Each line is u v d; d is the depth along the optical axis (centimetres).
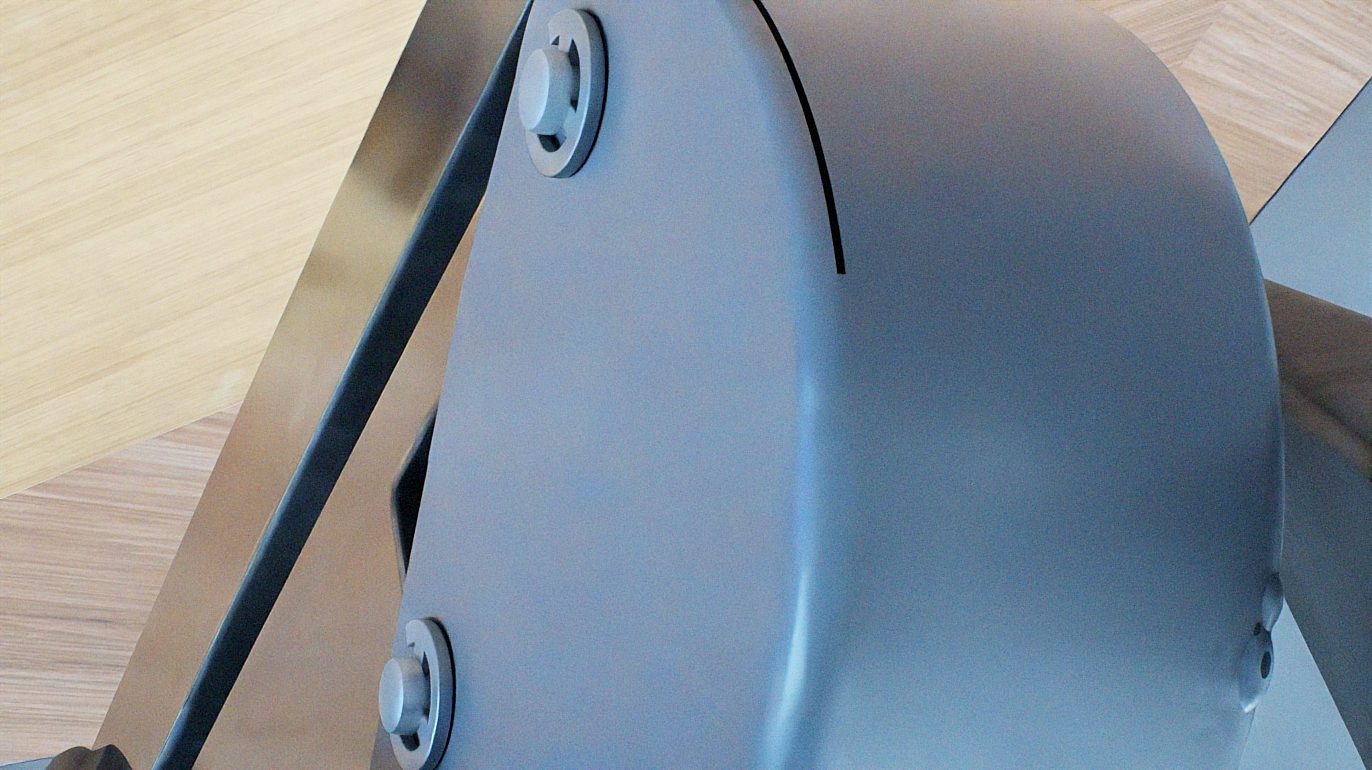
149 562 73.3
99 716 81.5
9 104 43.4
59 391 52.2
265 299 51.7
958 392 7.6
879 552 7.5
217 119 45.8
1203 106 70.3
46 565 71.3
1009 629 7.7
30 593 72.5
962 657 7.6
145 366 52.4
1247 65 69.0
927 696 7.6
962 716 7.7
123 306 50.2
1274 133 73.1
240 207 48.5
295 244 50.2
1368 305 73.3
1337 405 8.3
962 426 7.6
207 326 51.9
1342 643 9.3
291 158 47.6
